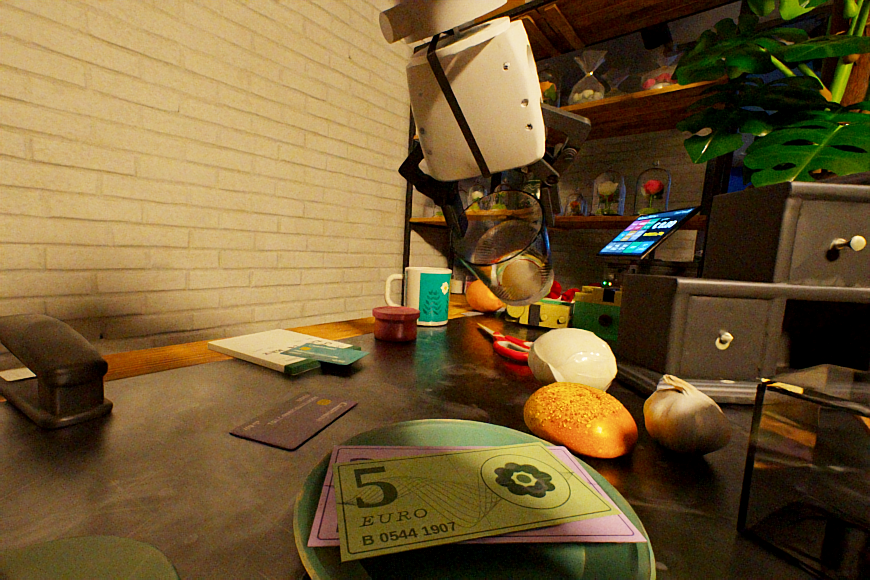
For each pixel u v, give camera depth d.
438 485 0.180
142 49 1.013
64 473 0.211
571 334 0.366
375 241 1.726
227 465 0.224
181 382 0.347
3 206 0.864
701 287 0.363
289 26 1.307
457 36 0.280
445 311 0.663
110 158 0.988
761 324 0.374
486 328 0.621
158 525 0.176
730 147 0.704
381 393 0.346
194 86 1.113
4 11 0.836
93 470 0.215
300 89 1.362
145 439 0.248
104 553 0.143
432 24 0.249
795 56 0.578
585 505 0.171
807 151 0.596
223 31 1.154
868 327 0.376
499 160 0.312
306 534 0.152
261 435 0.258
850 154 0.565
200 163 1.148
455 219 0.369
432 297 0.643
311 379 0.372
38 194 0.902
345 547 0.140
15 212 0.878
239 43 1.192
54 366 0.256
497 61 0.265
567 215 1.368
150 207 1.066
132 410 0.288
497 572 0.153
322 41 1.408
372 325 0.637
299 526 0.155
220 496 0.197
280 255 1.381
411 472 0.189
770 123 0.680
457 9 0.242
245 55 1.210
